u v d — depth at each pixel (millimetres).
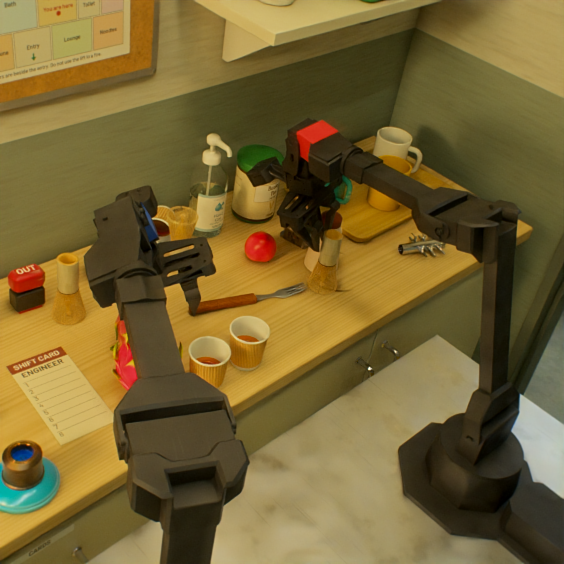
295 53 1597
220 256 1499
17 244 1364
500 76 1726
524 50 1670
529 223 1797
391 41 1800
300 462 1278
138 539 1139
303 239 1400
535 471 1333
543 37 1634
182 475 685
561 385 2658
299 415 1445
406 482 1266
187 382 757
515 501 1211
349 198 1622
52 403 1179
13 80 1174
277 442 1302
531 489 1232
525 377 2008
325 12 1278
